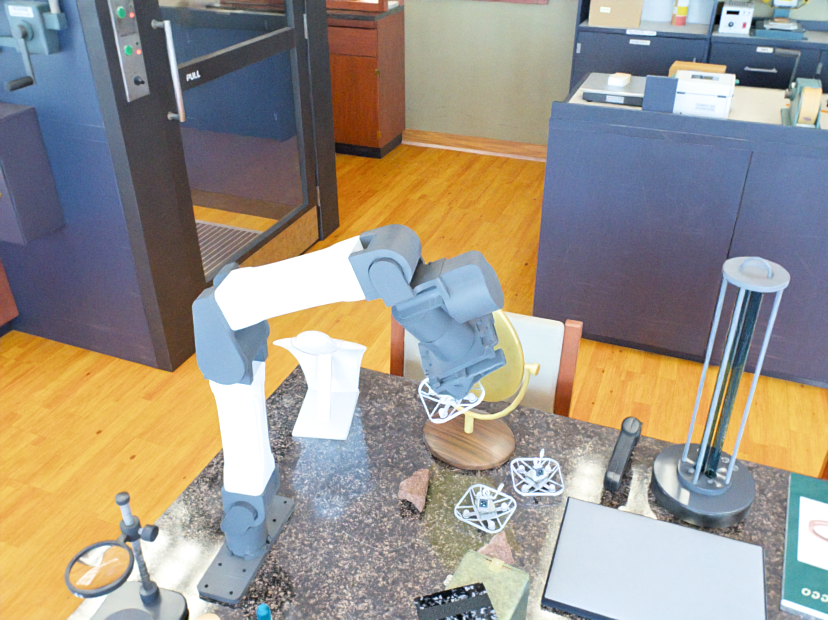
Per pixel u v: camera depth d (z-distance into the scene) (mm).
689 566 1077
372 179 4474
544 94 4553
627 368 2792
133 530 957
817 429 2490
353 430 1360
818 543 1118
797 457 2373
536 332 1522
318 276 828
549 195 2665
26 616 1876
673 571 1069
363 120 4627
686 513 1162
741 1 3917
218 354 886
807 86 2385
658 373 2764
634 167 2500
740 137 2329
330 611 1031
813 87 2380
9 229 2442
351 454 1305
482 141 4839
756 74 3763
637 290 2714
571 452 1308
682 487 1188
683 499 1166
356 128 4673
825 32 3811
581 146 2534
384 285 802
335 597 1051
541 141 4705
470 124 4831
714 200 2452
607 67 4021
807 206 2351
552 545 1130
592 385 2702
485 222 3930
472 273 799
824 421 2525
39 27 2145
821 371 2596
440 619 883
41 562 2021
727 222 2471
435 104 4856
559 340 1515
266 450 1021
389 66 4579
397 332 1655
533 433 1352
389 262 786
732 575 1063
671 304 2690
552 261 2789
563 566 1078
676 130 2392
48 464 2353
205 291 864
